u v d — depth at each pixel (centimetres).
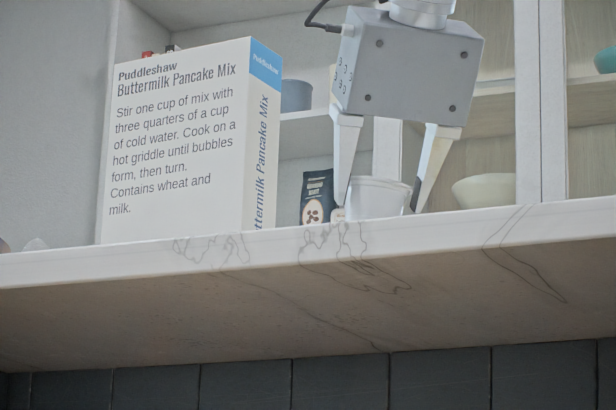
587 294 125.8
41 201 475.1
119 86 148.6
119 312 137.1
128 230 143.3
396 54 146.9
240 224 137.3
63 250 129.4
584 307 129.8
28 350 153.7
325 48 447.7
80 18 488.9
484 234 114.7
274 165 143.2
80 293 131.3
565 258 116.2
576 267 118.4
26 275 130.2
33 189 477.6
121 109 147.7
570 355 140.3
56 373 162.0
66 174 474.1
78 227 466.8
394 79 147.8
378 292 127.3
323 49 447.9
